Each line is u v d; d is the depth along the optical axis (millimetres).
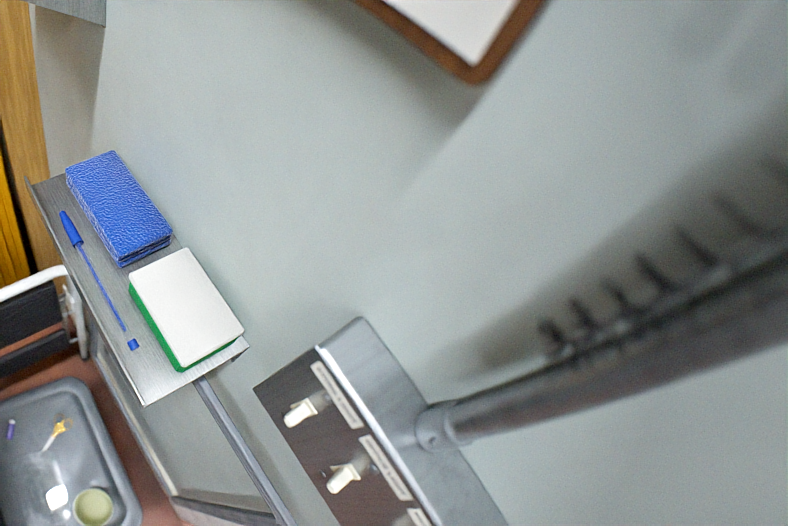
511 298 125
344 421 188
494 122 113
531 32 91
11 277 1113
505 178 116
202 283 344
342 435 193
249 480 468
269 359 322
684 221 64
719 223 56
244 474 477
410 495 153
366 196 181
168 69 302
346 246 204
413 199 157
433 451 158
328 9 160
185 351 310
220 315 328
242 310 336
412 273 169
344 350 193
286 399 238
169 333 318
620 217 82
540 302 113
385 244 179
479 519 139
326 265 224
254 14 201
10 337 930
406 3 114
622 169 78
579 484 103
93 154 554
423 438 160
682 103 59
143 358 337
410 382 183
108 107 441
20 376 1349
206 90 270
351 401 179
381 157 165
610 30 70
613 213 83
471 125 122
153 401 316
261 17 198
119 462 888
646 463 78
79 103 527
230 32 224
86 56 443
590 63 78
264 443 388
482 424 129
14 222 930
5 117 716
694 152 59
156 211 394
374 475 176
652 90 65
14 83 670
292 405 232
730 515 52
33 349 1071
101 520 800
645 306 63
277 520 323
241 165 267
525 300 119
